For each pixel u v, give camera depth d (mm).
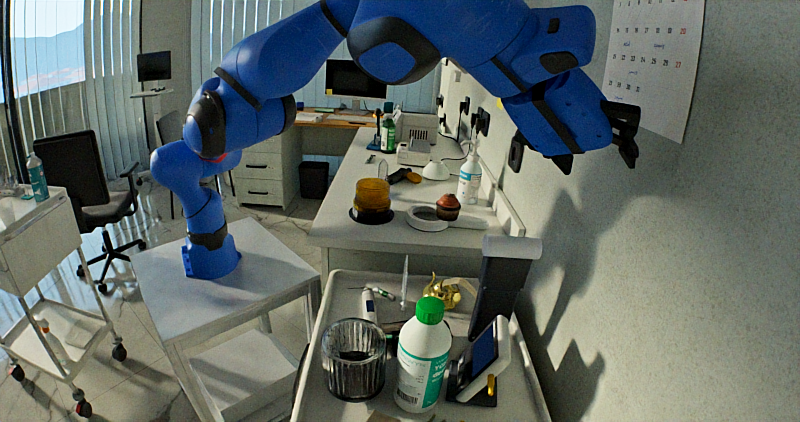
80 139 1312
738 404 200
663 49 346
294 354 1573
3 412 769
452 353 635
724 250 260
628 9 408
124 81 2928
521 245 560
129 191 1905
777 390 162
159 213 2624
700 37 277
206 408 842
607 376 431
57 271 1730
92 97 2633
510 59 284
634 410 353
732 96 246
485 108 1295
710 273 276
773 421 154
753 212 225
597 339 476
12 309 1307
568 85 304
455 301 734
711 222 281
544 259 711
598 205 519
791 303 170
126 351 1327
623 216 449
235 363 1186
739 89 235
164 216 2589
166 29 2970
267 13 2884
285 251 1098
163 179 750
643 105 399
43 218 853
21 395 898
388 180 1138
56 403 963
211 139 535
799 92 162
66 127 3725
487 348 517
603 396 429
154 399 1180
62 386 1052
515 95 347
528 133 389
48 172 1297
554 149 393
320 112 2911
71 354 1023
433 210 979
